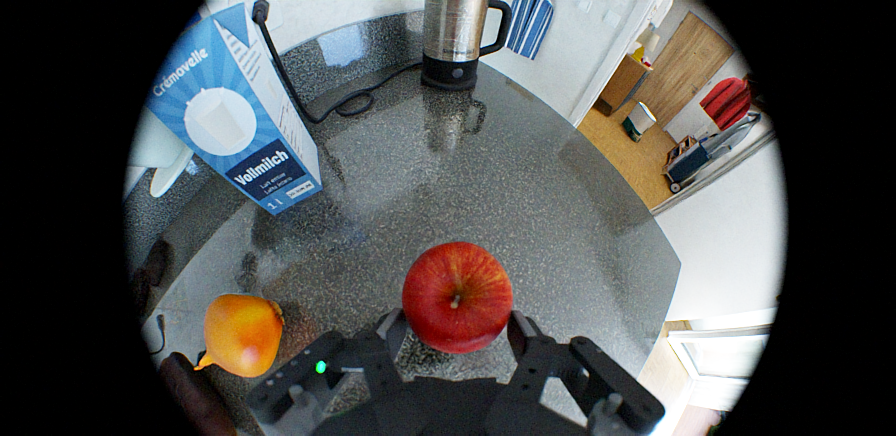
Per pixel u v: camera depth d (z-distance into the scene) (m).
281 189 0.156
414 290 0.106
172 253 0.124
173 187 0.123
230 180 0.107
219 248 0.148
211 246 0.146
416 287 0.107
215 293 0.128
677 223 0.841
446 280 0.111
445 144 0.229
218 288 0.131
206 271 0.133
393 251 0.177
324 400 0.054
